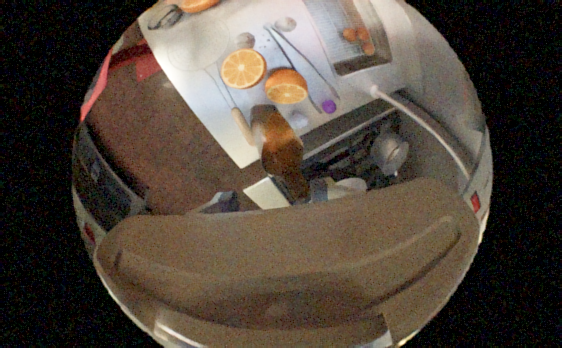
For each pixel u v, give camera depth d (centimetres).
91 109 41.1
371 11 24.6
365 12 27.6
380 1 16.5
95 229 43.2
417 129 48.0
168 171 143.0
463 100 16.4
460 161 18.6
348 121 59.6
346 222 5.2
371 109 58.6
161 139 119.2
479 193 7.1
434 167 44.7
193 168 151.6
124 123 89.0
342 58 44.3
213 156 150.6
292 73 31.8
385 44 35.6
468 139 21.9
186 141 130.8
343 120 61.0
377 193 6.4
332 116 51.0
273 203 69.0
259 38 29.5
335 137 57.3
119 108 76.2
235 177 175.4
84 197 47.4
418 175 59.9
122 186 102.9
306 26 29.0
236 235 5.4
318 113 49.1
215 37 25.8
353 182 52.4
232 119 42.9
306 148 59.7
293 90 34.2
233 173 171.1
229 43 28.3
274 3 22.1
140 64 62.7
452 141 31.7
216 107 39.1
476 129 7.3
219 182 173.4
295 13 25.5
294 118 44.5
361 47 42.8
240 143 48.7
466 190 12.6
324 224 5.3
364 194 6.7
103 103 56.2
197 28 20.6
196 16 18.7
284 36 28.9
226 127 43.9
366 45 38.4
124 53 21.5
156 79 82.6
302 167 58.3
